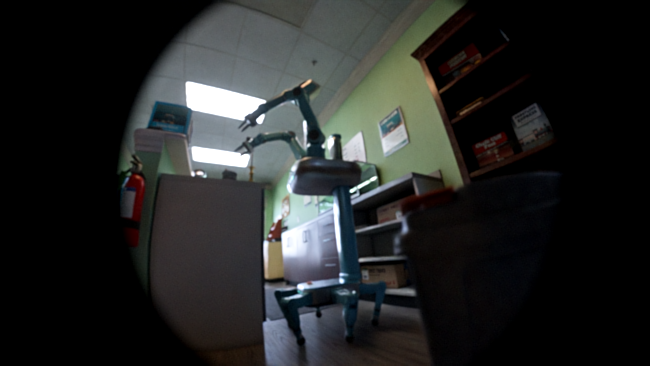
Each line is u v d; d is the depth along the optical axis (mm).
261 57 2242
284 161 4841
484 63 1011
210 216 1004
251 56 2206
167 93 2423
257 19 1807
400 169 1929
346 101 2904
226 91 2635
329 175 1209
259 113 1303
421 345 746
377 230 1874
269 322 1294
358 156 2512
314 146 1221
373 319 1057
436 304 274
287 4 1719
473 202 299
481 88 1209
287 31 1990
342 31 2067
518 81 840
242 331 901
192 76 2286
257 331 937
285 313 896
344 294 883
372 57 2360
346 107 2889
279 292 1198
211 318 849
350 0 1750
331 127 3231
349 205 1343
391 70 2142
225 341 842
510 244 260
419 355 667
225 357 744
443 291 276
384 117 2168
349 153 2693
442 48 1288
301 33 2034
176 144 1012
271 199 6144
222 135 3565
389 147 2064
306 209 3804
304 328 1136
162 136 920
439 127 1606
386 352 737
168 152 1059
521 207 273
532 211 248
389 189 1537
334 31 2058
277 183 5788
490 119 1142
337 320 1239
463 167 1078
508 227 255
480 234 265
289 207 4652
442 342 258
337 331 1043
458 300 266
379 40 2192
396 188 1532
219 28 1799
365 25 2022
